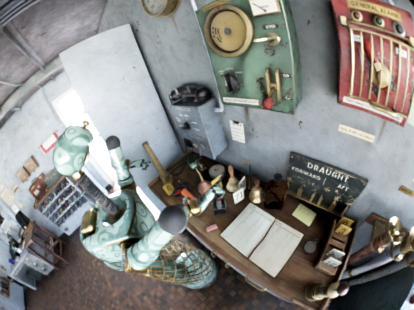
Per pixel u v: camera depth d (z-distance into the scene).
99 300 0.944
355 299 0.257
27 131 1.184
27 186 1.305
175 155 1.198
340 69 0.176
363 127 0.240
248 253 0.490
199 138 0.715
